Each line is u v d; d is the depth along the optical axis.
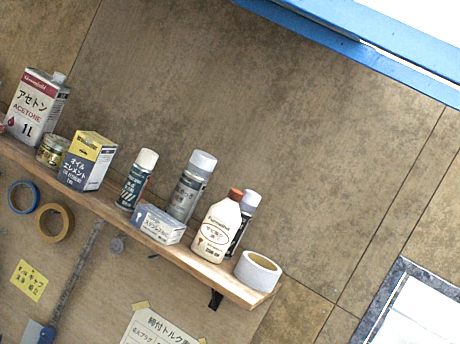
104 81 1.779
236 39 1.647
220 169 1.673
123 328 1.734
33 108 1.696
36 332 1.794
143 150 1.559
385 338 1.585
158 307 1.696
